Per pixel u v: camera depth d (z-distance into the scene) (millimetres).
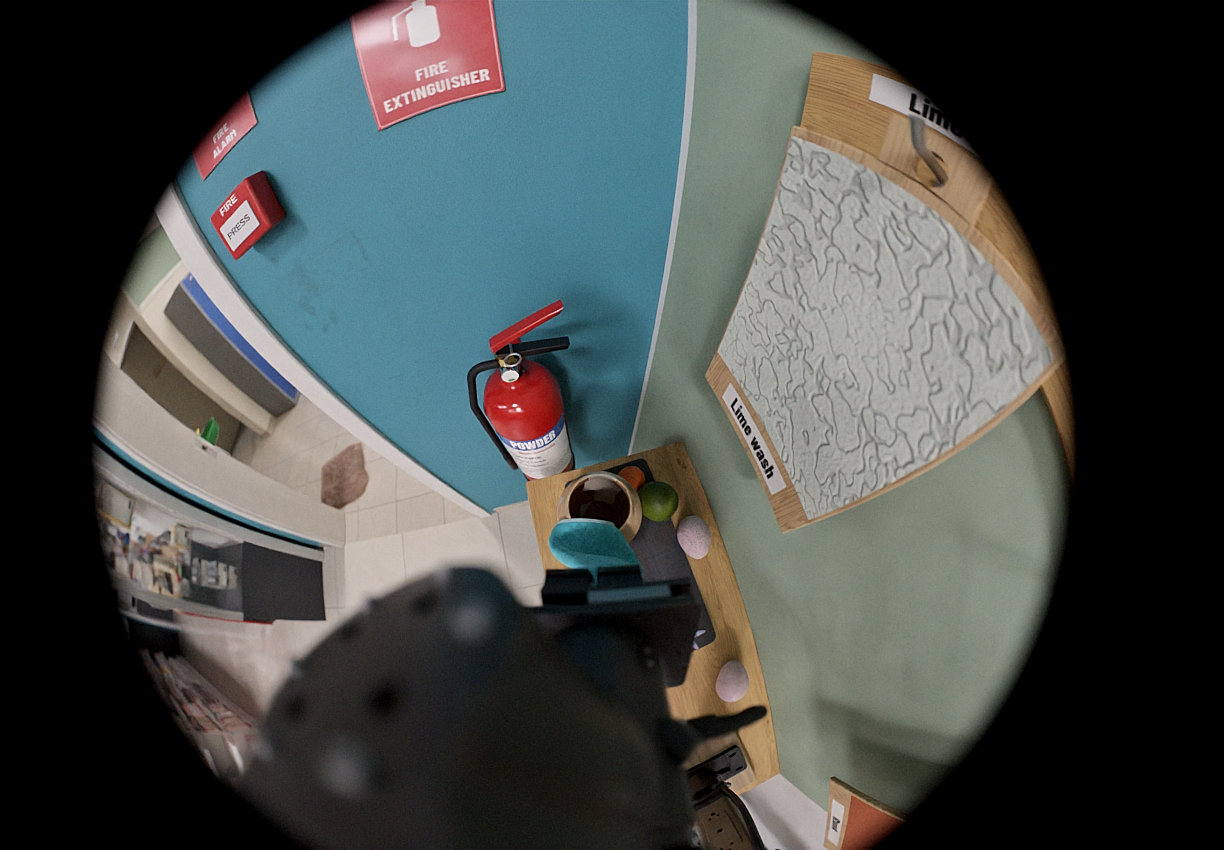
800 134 64
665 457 558
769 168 141
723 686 323
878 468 114
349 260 251
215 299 136
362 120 98
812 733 190
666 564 464
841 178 64
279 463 1590
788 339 169
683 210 300
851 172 55
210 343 818
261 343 254
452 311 399
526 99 149
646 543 483
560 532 363
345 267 257
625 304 483
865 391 115
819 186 81
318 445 1635
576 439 909
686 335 435
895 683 95
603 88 146
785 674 289
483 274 360
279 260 184
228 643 769
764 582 355
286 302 241
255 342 244
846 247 89
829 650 205
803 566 265
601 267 402
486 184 240
